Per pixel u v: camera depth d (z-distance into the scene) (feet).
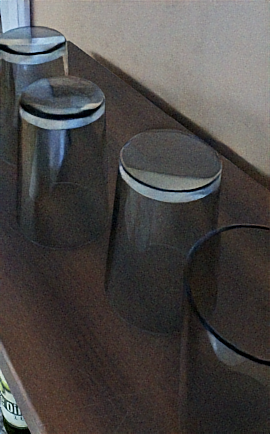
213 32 1.520
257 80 1.417
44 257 1.141
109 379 0.911
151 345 0.968
